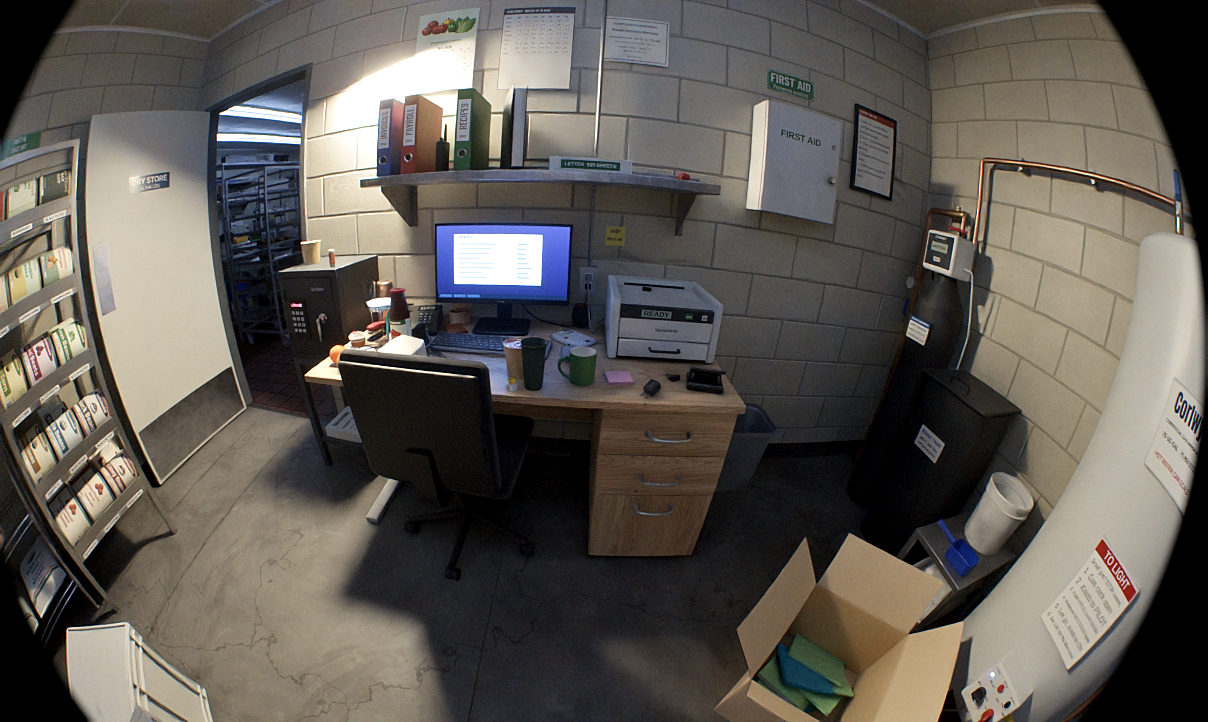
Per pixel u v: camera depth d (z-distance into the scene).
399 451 0.961
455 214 1.509
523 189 1.470
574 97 1.318
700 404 1.046
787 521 1.506
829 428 1.901
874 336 1.679
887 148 1.285
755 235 1.518
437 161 1.172
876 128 1.254
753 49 1.190
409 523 1.352
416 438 0.929
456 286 1.437
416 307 1.522
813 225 1.483
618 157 1.414
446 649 0.916
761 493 1.698
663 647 0.982
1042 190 0.615
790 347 1.714
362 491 1.528
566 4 1.145
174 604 0.612
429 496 1.005
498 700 0.778
